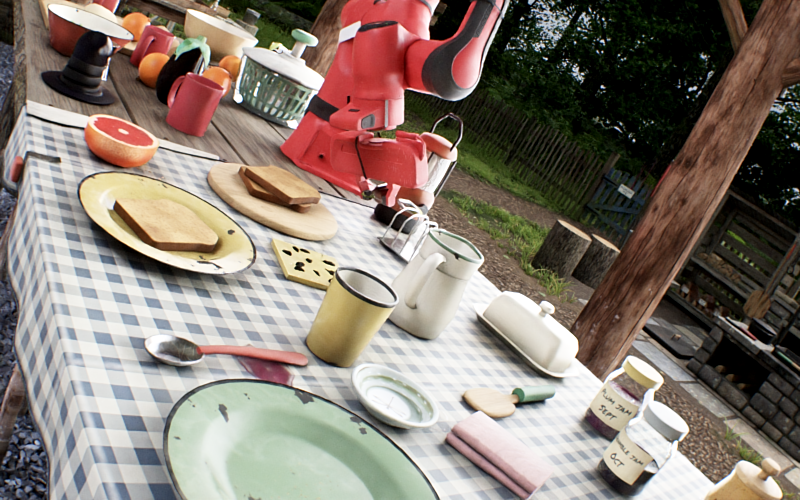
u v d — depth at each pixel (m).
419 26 1.252
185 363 0.526
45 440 0.468
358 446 0.538
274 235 0.927
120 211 0.704
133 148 0.819
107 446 0.404
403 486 0.512
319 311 0.679
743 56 1.956
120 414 0.441
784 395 4.288
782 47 1.879
